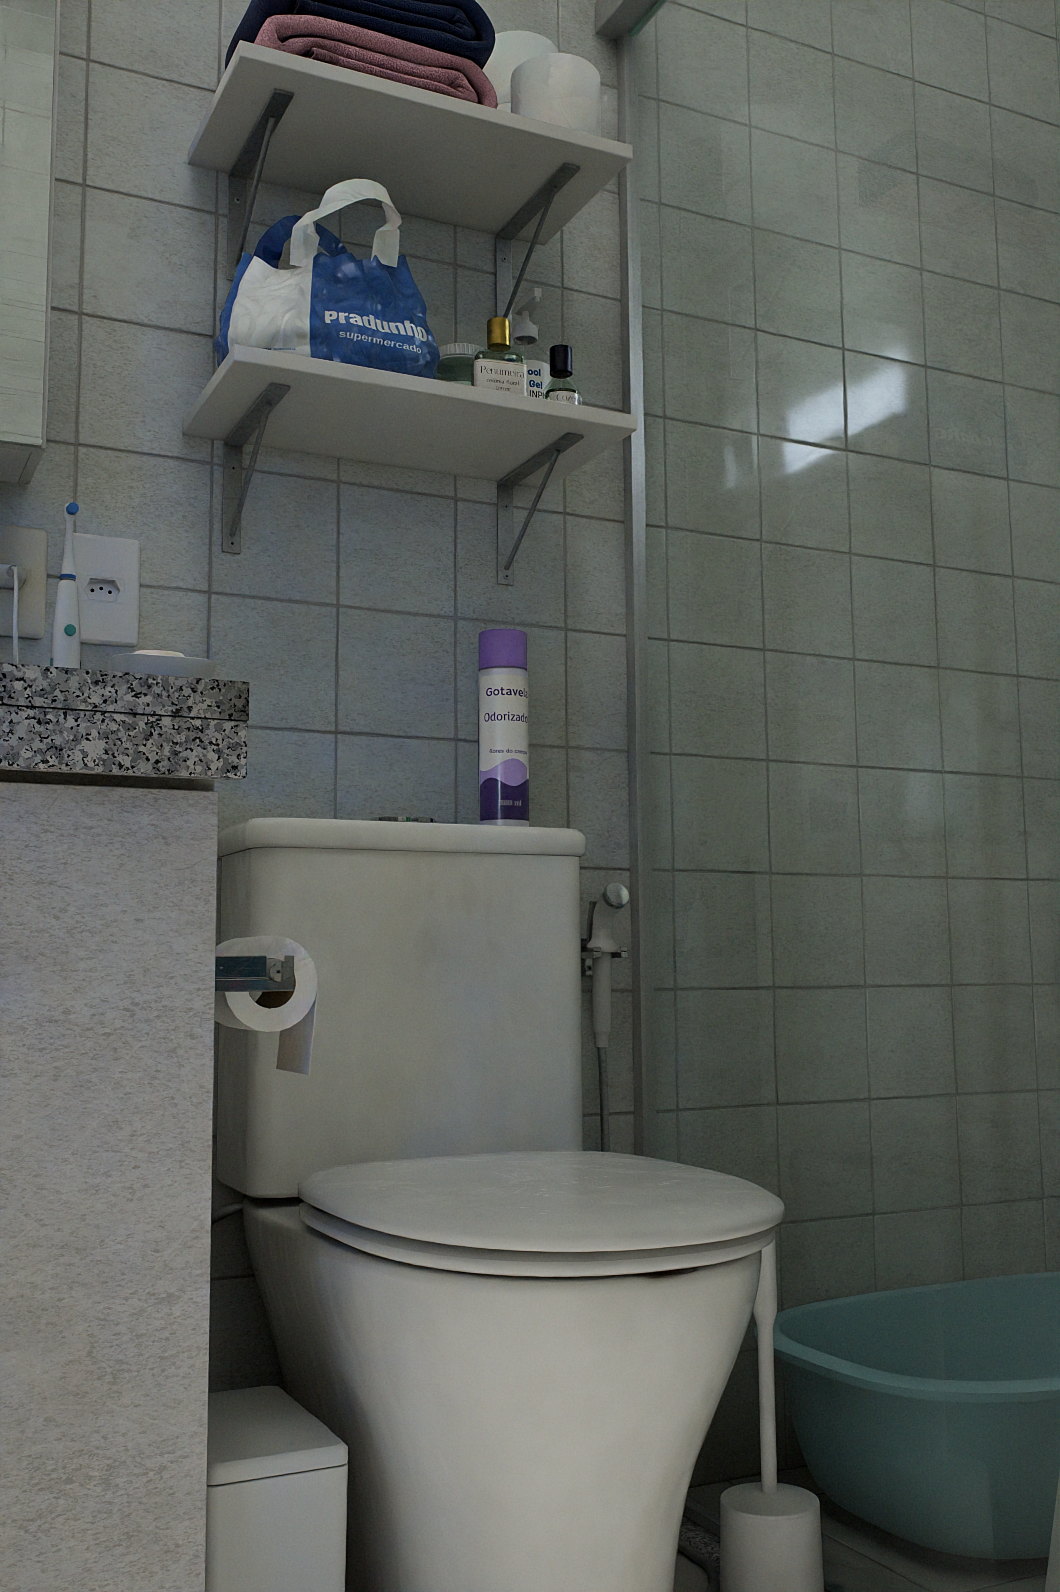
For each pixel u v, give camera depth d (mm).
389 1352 1198
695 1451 1221
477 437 1728
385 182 1795
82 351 1675
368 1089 1529
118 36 1735
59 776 1144
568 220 1890
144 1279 1111
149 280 1718
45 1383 1073
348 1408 1315
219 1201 1635
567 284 1967
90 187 1702
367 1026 1536
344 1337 1267
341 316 1595
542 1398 1128
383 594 1802
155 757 1109
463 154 1735
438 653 1825
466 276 1902
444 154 1735
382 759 1777
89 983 1118
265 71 1572
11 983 1094
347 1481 1365
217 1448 1223
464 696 1834
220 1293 1624
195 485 1715
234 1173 1531
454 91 1678
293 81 1590
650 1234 1101
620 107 2024
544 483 1784
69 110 1700
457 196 1829
